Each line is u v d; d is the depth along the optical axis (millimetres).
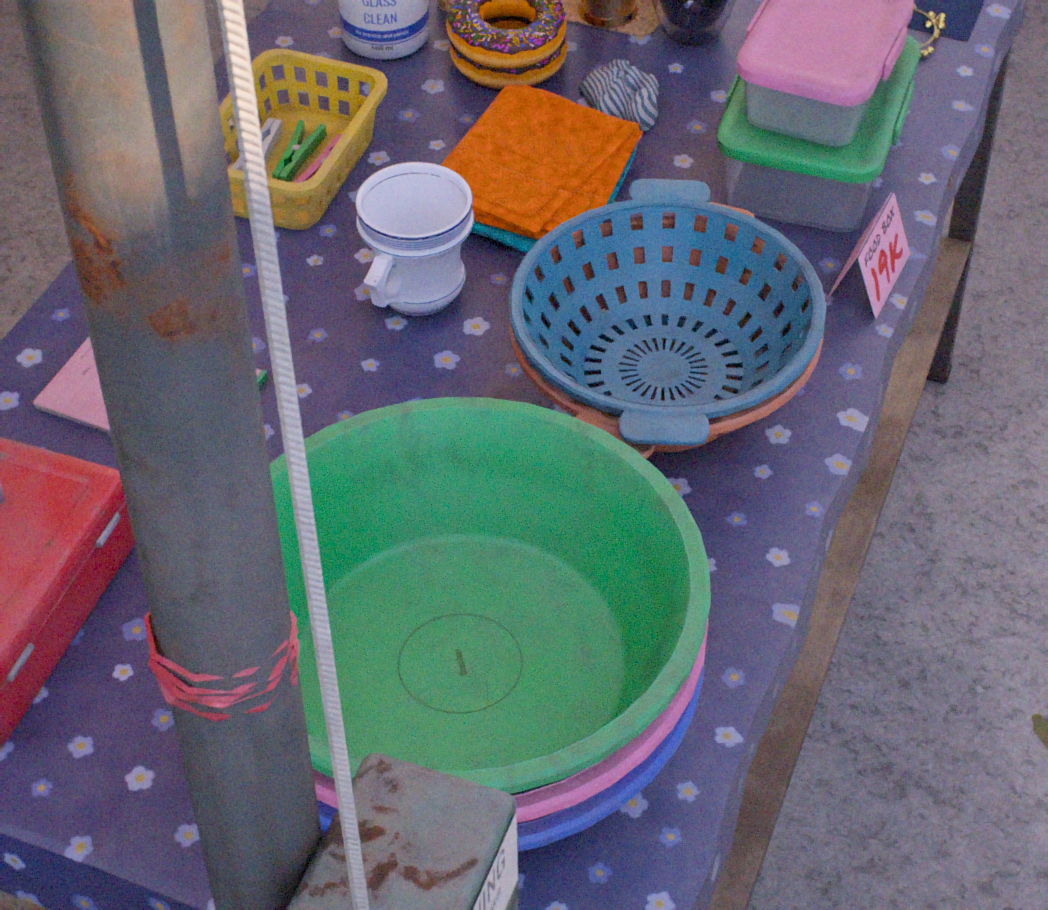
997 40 1918
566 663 1348
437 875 823
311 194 1692
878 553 2492
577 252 1598
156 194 574
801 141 1697
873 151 1683
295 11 1943
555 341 1572
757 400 1468
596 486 1374
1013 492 2557
